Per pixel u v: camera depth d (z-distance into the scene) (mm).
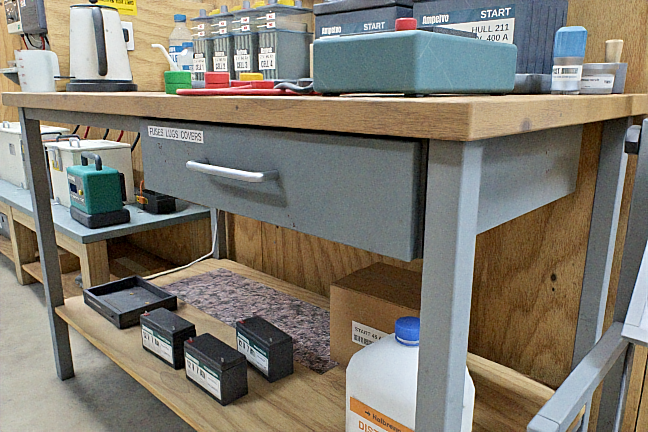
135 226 1757
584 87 762
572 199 1045
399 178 511
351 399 792
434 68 515
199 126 748
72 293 1958
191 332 1178
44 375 1581
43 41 2611
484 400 1048
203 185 770
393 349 753
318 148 584
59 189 2044
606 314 1038
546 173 766
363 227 557
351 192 560
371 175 536
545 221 1092
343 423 976
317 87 588
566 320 1098
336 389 1086
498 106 459
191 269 1809
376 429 765
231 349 1069
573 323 1089
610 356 630
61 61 1435
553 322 1119
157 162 858
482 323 1245
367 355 783
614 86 829
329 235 597
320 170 588
